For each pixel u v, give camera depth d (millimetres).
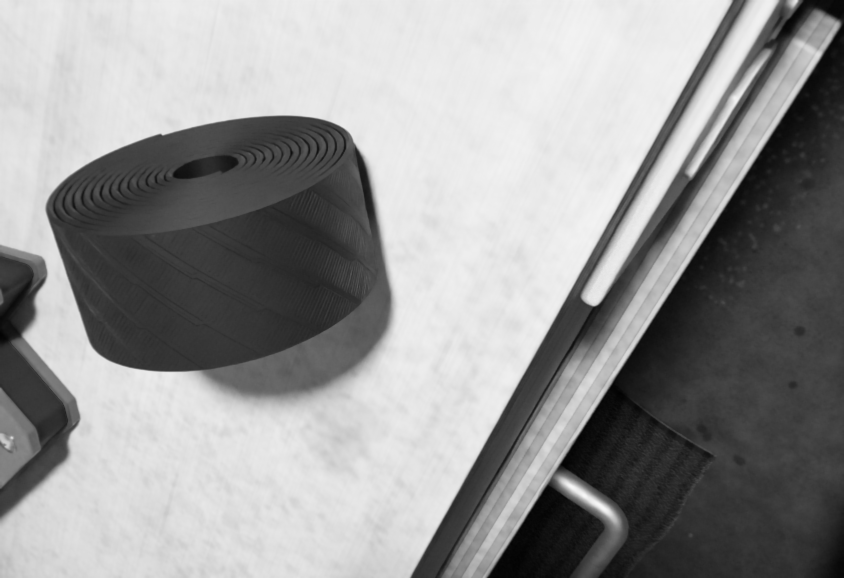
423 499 250
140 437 294
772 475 1464
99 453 308
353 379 243
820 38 257
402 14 193
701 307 1397
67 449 315
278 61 212
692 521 1567
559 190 194
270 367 255
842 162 1223
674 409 1492
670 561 1623
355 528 267
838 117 1202
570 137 188
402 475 250
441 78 195
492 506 373
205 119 228
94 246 176
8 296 276
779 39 254
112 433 300
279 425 263
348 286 190
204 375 268
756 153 270
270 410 262
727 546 1557
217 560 304
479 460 247
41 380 298
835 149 1220
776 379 1393
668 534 1601
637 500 1591
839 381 1351
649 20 172
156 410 285
